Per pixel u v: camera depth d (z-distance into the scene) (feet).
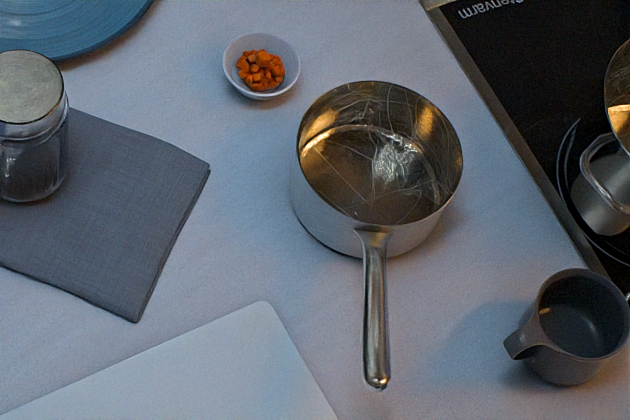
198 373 3.972
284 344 4.023
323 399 3.947
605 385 4.040
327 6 4.657
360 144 4.383
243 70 4.421
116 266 4.127
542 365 3.958
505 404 4.002
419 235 4.122
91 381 3.950
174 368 3.977
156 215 4.212
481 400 4.006
